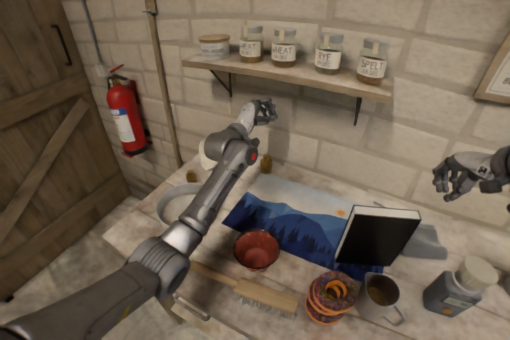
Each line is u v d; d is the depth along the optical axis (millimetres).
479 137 615
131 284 354
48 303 1330
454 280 480
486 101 563
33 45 1130
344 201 875
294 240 753
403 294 592
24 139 1225
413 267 653
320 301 512
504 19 467
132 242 748
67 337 231
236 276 664
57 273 1495
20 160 1233
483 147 624
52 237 1505
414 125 703
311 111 859
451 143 669
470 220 758
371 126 778
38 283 1429
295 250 724
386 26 595
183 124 1237
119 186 1954
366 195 896
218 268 683
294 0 674
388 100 544
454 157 420
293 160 1019
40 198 1390
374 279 564
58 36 1222
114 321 311
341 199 884
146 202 888
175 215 834
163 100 1157
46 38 1172
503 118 561
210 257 712
